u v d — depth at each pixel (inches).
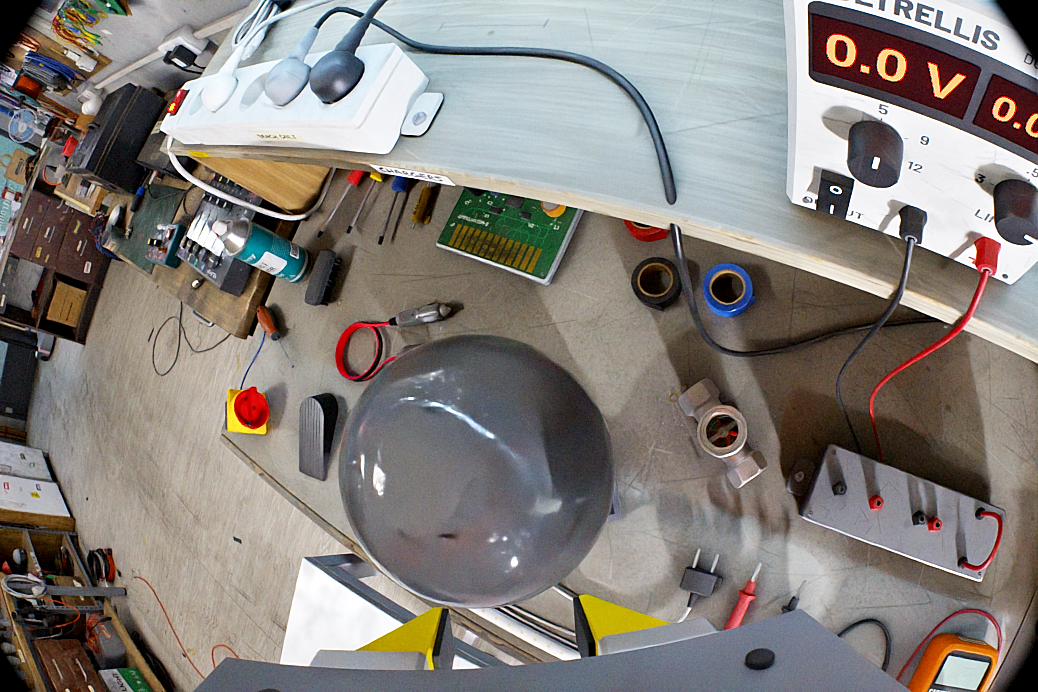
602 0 11.88
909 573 14.90
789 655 3.20
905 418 16.42
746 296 19.54
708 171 9.74
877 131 5.28
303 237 32.12
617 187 10.49
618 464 20.98
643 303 21.81
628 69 11.04
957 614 13.26
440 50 13.58
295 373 29.62
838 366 18.08
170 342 92.90
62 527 102.14
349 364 27.92
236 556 72.13
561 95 11.62
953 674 11.57
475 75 12.95
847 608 15.71
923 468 15.65
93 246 113.65
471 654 21.56
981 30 2.86
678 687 3.16
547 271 23.51
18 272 104.32
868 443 16.93
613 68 11.21
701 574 18.12
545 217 24.17
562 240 23.54
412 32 14.70
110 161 43.86
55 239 101.50
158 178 47.46
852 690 2.48
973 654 11.42
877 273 7.96
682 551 19.10
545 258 23.69
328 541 64.86
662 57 10.74
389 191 29.67
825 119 5.97
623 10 11.52
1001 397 14.49
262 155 16.81
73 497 108.79
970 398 15.21
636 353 21.69
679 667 3.43
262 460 29.44
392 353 26.84
